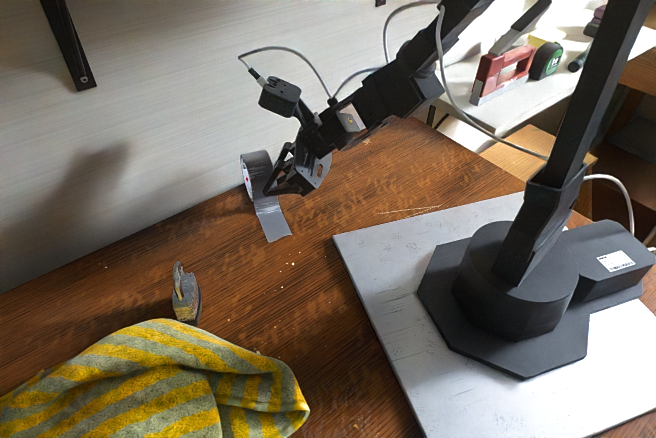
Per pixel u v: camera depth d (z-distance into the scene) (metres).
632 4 0.304
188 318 0.522
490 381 0.485
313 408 0.468
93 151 0.564
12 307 0.547
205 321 0.540
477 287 0.499
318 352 0.515
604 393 0.479
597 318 0.548
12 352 0.504
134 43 0.522
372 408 0.470
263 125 0.725
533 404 0.468
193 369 0.457
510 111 0.839
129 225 0.665
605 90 0.350
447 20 0.409
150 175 0.639
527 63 0.880
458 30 0.429
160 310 0.550
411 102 0.483
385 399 0.477
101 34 0.494
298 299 0.567
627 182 1.572
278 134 0.758
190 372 0.442
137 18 0.509
